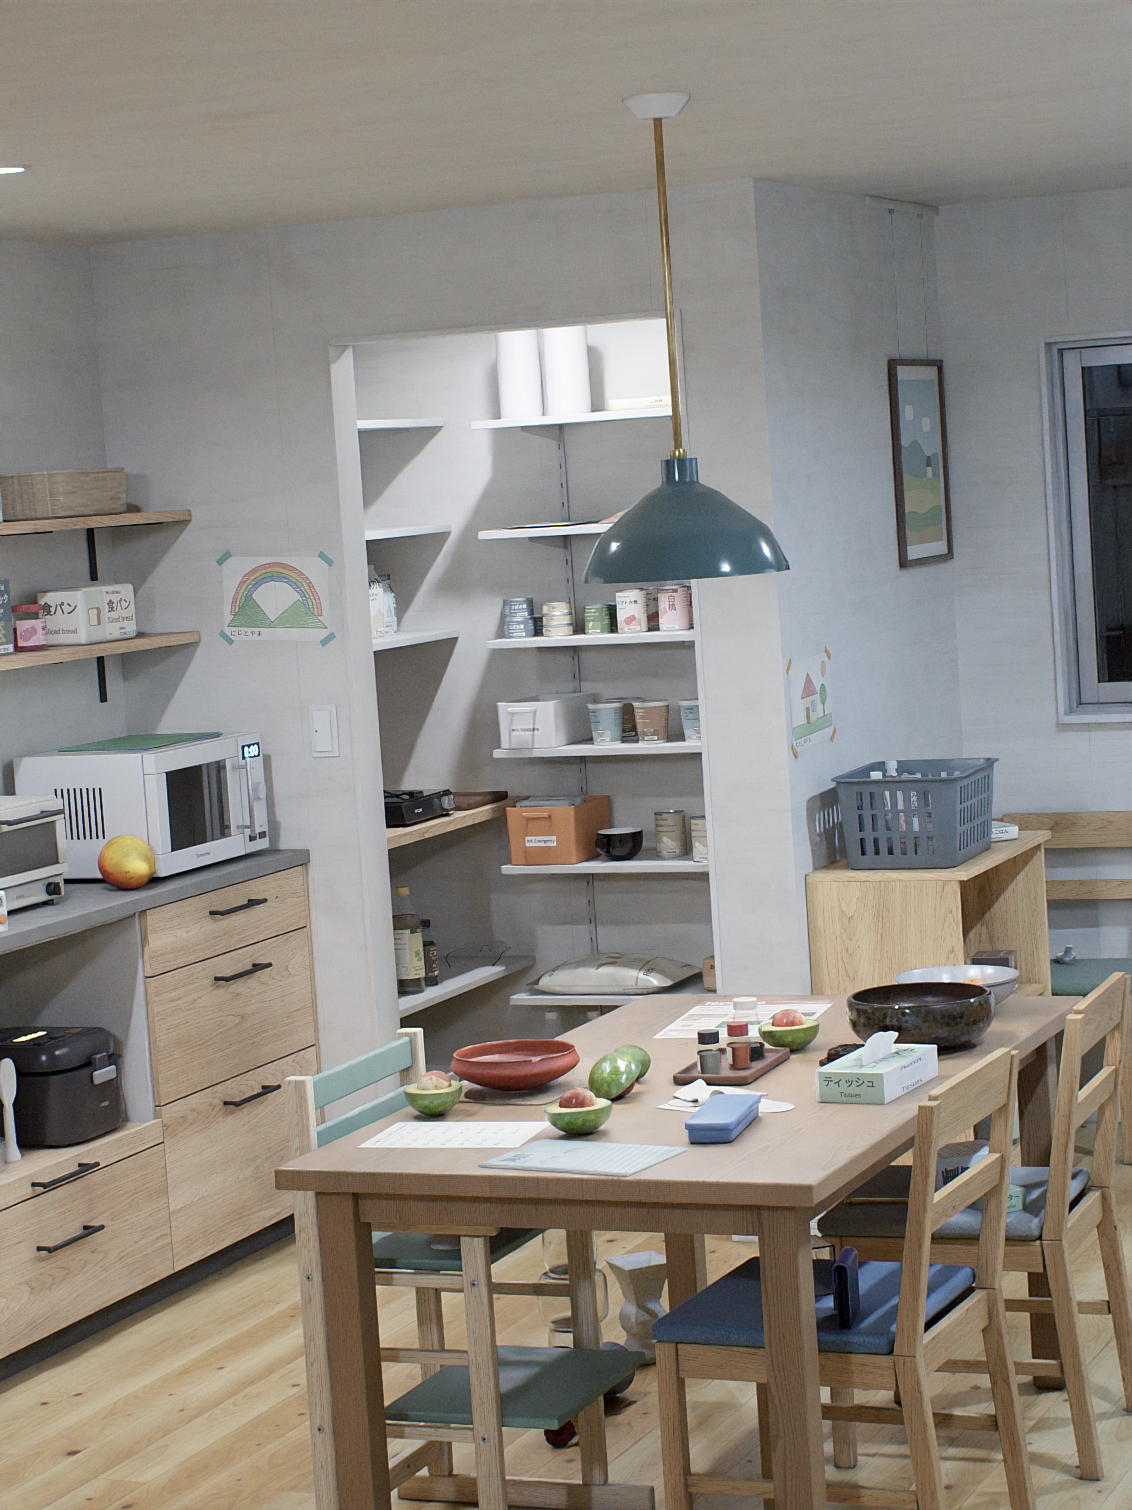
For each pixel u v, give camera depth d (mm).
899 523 7728
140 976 6839
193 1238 6969
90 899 6797
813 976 7086
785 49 4742
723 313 6944
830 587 7281
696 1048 5619
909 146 6410
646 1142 4869
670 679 8482
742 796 7043
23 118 4970
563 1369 5219
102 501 7191
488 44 4469
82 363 7499
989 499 8094
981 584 8125
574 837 8323
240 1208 7159
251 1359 6444
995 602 8116
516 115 5384
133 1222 6747
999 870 7605
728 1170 4641
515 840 8381
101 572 7551
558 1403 5031
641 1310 6213
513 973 8751
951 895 6943
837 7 4329
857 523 7467
